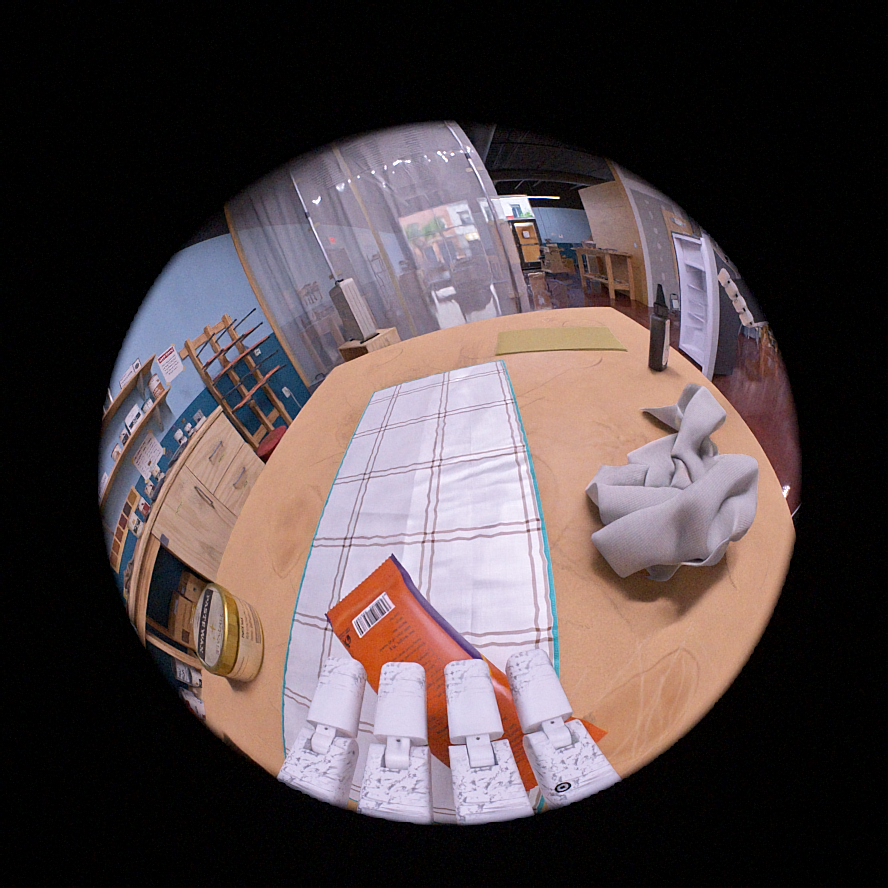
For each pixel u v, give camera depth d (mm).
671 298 2211
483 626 141
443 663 110
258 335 1817
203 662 95
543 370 312
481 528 189
